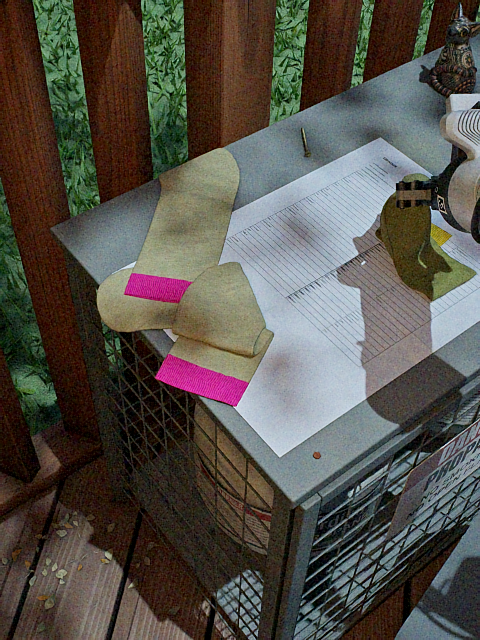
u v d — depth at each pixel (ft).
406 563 4.520
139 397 3.548
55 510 4.845
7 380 4.006
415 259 3.060
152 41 11.727
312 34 4.025
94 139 3.583
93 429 4.737
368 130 3.639
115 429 4.275
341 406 2.682
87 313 3.531
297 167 3.462
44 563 4.629
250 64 3.606
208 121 3.825
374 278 3.054
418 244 2.986
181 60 11.427
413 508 3.443
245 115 3.800
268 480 2.538
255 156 3.503
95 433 4.765
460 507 4.748
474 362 2.815
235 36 3.442
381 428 2.635
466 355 2.834
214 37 3.450
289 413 2.660
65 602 4.488
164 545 4.719
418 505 3.466
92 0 3.051
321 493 2.575
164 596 4.524
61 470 4.736
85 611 4.459
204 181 3.375
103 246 3.135
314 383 2.739
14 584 4.547
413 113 3.729
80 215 3.243
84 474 5.003
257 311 2.890
